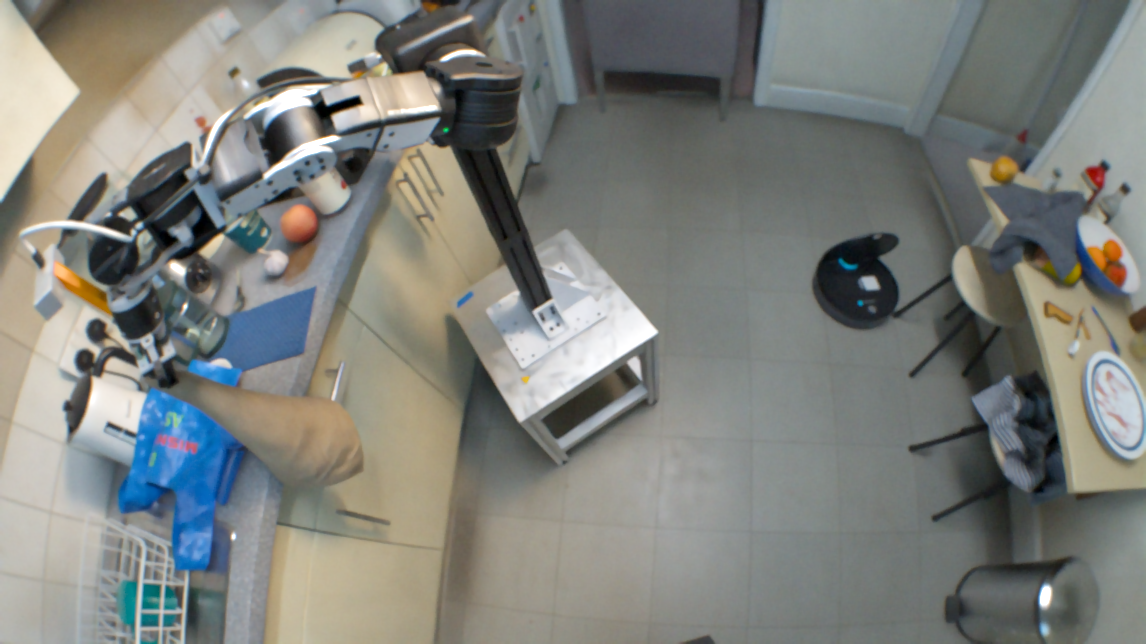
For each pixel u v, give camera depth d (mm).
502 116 437
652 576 1364
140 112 514
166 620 475
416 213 1028
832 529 1363
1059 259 716
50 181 340
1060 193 785
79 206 380
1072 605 779
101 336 546
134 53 415
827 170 1873
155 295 296
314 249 737
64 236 353
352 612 838
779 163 1899
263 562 563
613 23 1571
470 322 1157
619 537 1411
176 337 580
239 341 681
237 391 461
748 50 2296
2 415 319
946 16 1279
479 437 1556
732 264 1714
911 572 1288
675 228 1793
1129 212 692
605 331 1115
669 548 1388
